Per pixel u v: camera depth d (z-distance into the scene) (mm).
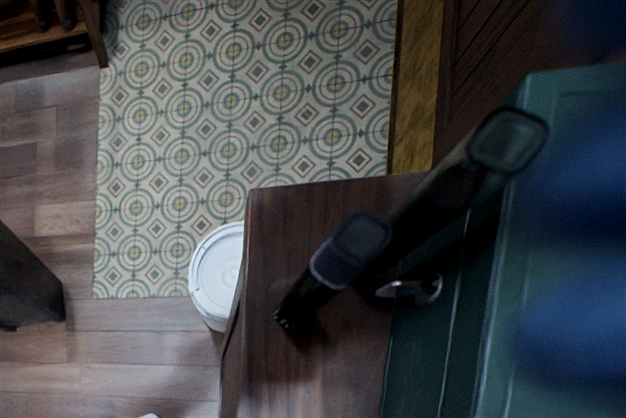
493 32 582
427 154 736
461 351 160
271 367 248
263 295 248
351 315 234
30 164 1172
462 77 653
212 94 1016
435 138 713
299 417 245
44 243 1169
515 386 143
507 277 143
